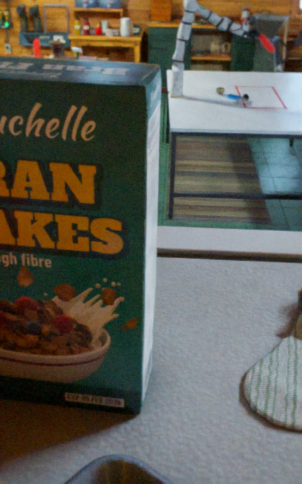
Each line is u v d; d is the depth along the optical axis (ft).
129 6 25.335
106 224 1.263
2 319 1.424
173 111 15.175
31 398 1.532
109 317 1.375
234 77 18.468
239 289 2.027
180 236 2.337
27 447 1.414
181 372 1.655
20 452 1.400
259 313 1.908
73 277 1.337
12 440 1.431
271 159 19.014
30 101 1.165
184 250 2.251
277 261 2.239
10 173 1.241
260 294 2.003
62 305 1.378
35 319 1.409
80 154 1.199
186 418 1.505
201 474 1.355
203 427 1.480
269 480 1.345
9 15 25.653
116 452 1.406
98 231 1.274
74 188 1.235
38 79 1.150
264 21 21.605
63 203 1.255
